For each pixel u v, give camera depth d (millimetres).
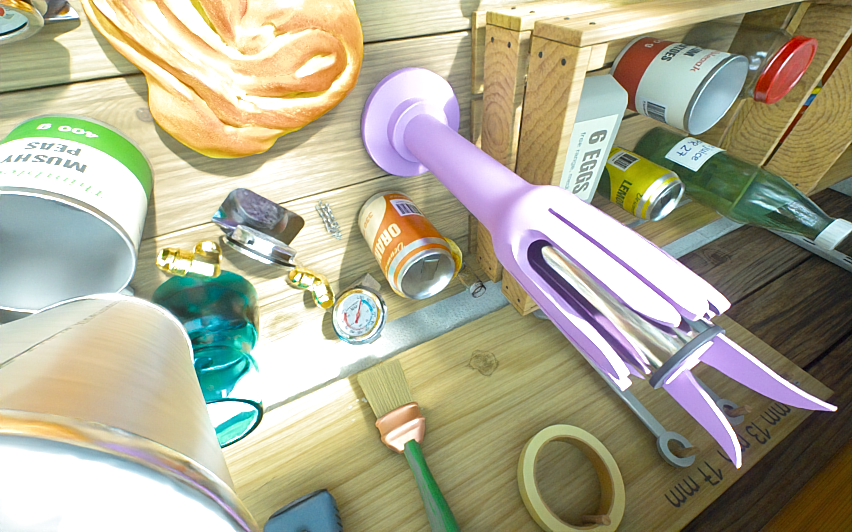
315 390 461
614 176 434
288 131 250
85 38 200
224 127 225
